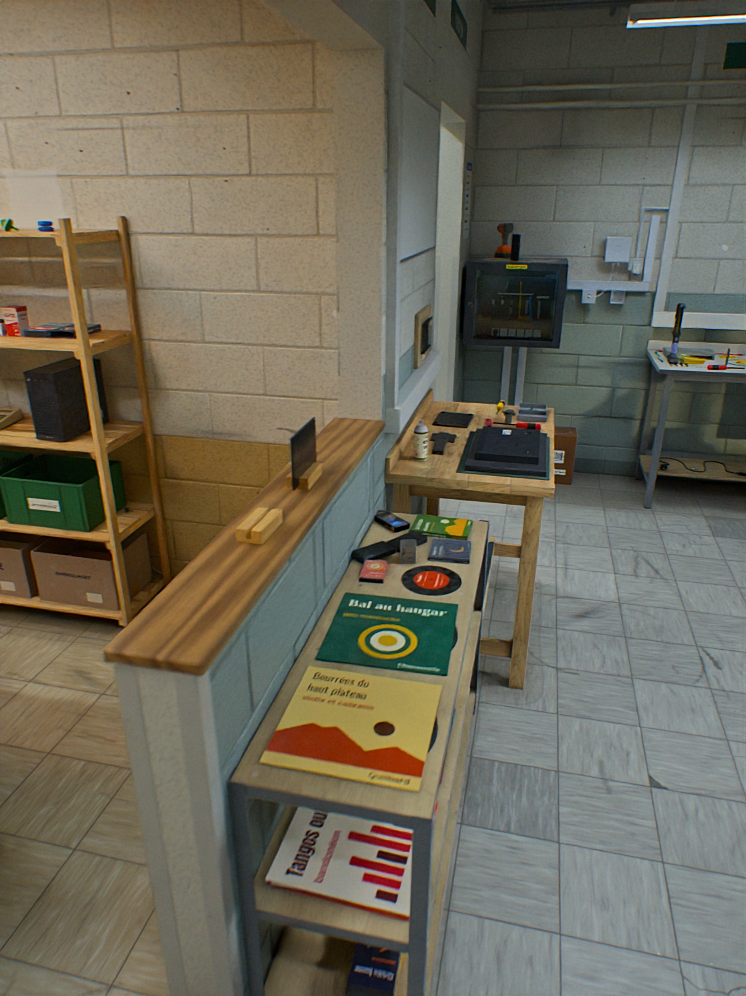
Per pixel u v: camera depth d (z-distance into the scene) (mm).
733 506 4503
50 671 2928
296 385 2901
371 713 1496
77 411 2899
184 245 2784
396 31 1997
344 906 1459
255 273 2761
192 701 1175
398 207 2186
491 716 2674
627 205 4346
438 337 4329
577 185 4370
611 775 2401
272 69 2465
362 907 1453
